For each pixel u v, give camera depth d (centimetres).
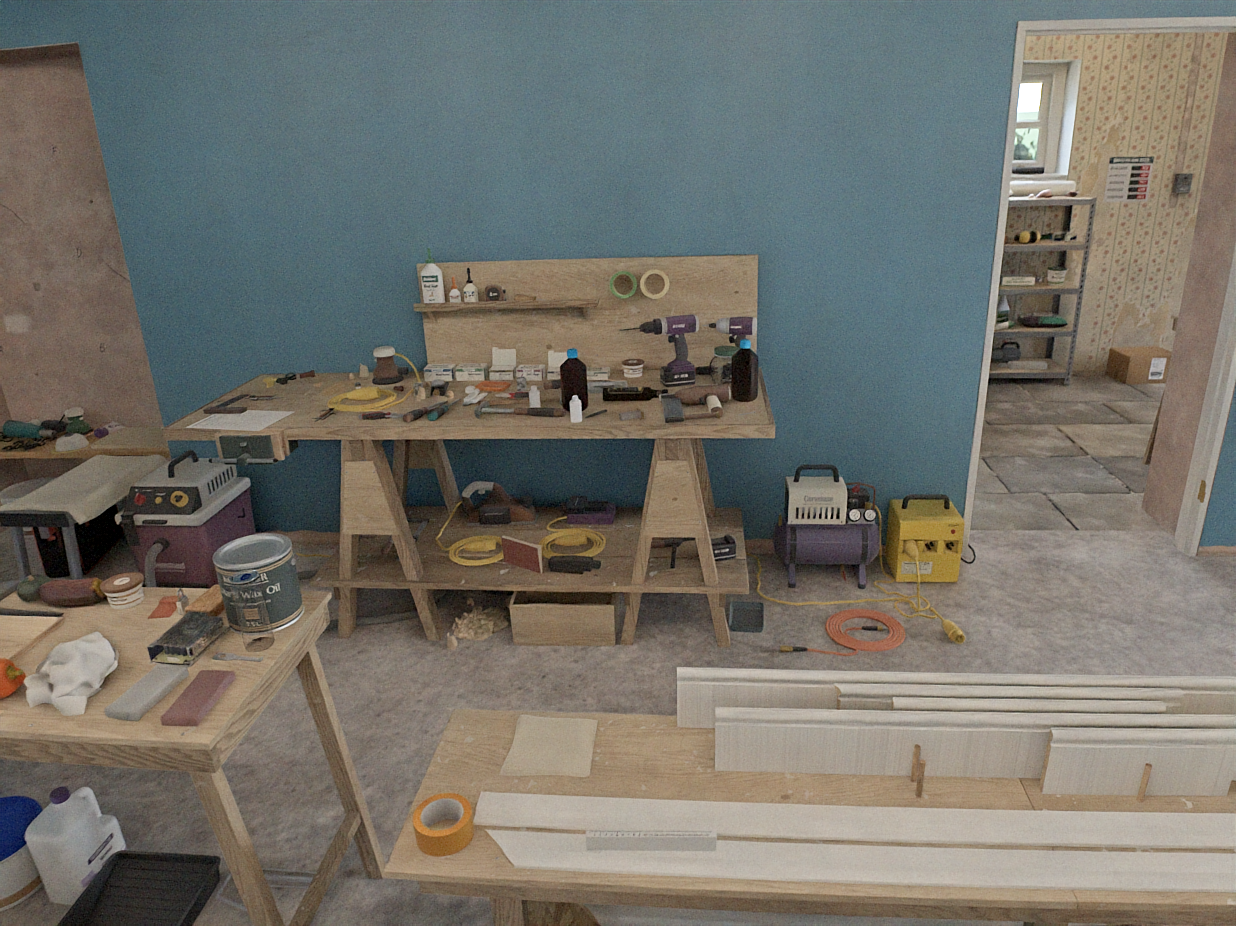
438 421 284.3
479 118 316.2
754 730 166.5
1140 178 569.5
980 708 164.9
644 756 175.9
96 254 391.0
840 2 290.4
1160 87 548.7
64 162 376.6
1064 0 283.0
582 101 310.6
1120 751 155.4
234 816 154.7
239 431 284.4
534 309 332.7
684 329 306.2
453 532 342.9
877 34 292.9
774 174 313.2
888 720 162.8
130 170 336.0
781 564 360.1
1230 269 325.9
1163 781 156.9
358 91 316.8
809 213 317.0
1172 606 315.1
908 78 297.0
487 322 336.5
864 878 143.3
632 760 174.9
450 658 303.6
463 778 171.7
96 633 163.9
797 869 145.7
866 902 141.4
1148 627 302.8
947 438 343.0
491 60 308.4
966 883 141.3
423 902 204.6
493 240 332.3
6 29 320.3
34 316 405.6
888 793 162.9
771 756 168.4
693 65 302.5
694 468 280.3
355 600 318.6
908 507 341.4
